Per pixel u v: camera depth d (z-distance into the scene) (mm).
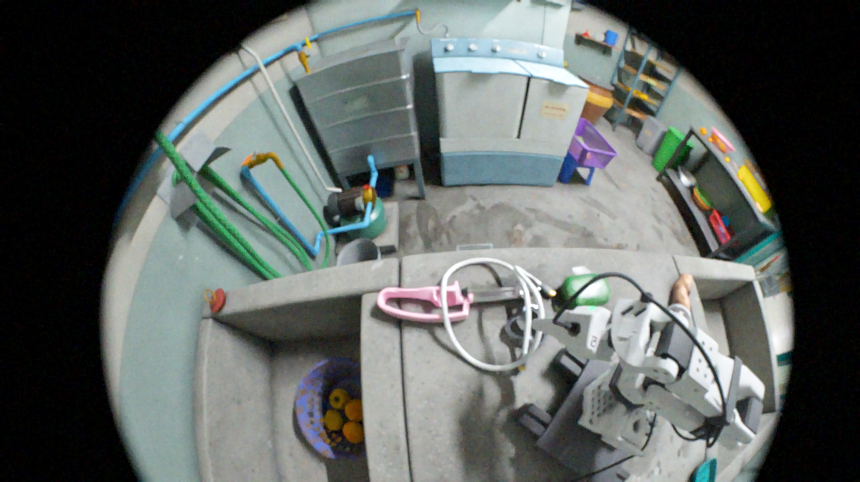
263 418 514
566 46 1103
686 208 1432
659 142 1432
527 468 285
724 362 105
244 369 477
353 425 496
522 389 318
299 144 690
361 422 550
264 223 568
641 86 1248
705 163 1044
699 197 1112
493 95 800
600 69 1255
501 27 609
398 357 340
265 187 603
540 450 291
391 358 337
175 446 231
